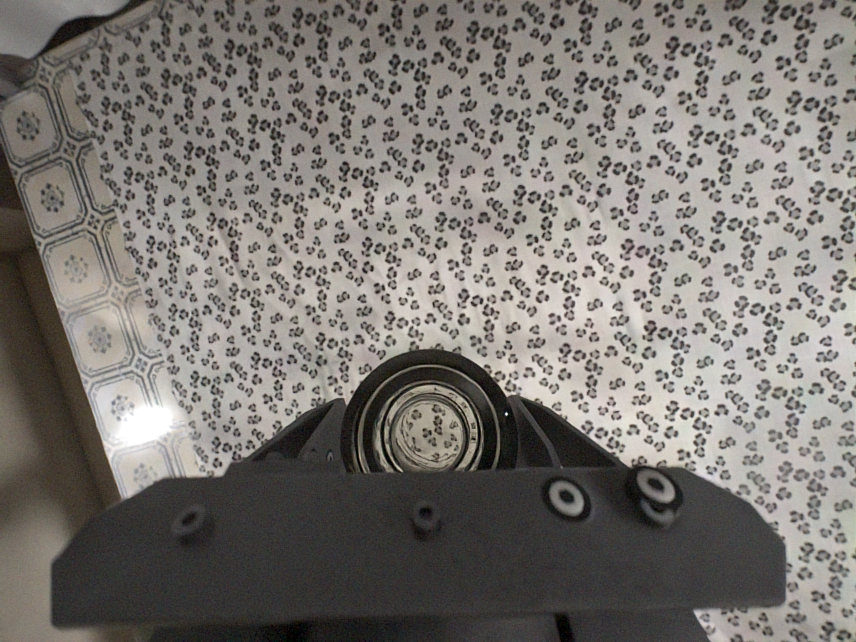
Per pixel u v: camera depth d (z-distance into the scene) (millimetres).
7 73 419
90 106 419
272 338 410
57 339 991
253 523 52
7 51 410
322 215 391
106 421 451
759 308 339
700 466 357
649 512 51
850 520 342
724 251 339
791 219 330
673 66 333
